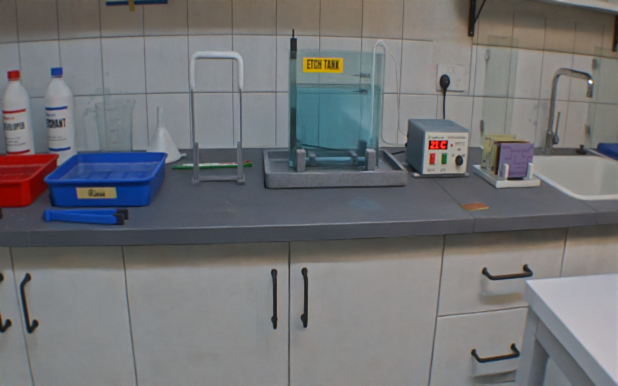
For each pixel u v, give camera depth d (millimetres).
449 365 1178
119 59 1439
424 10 1537
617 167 1504
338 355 1122
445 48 1584
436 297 1124
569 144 1732
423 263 1096
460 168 1306
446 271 1111
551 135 1609
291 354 1104
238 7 1456
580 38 1637
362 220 1024
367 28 1526
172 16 1433
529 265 1144
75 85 1436
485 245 1110
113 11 1402
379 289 1096
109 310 1016
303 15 1489
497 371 1208
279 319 1078
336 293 1082
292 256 1046
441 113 1629
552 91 1584
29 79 1408
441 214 1066
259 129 1555
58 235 928
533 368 929
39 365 1024
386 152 1399
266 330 1080
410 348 1147
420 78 1590
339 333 1108
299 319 1085
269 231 990
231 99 1519
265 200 1119
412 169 1385
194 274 1024
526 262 1140
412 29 1547
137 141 1507
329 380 1136
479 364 1193
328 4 1492
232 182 1232
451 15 1560
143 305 1024
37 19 1370
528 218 1073
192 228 965
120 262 994
